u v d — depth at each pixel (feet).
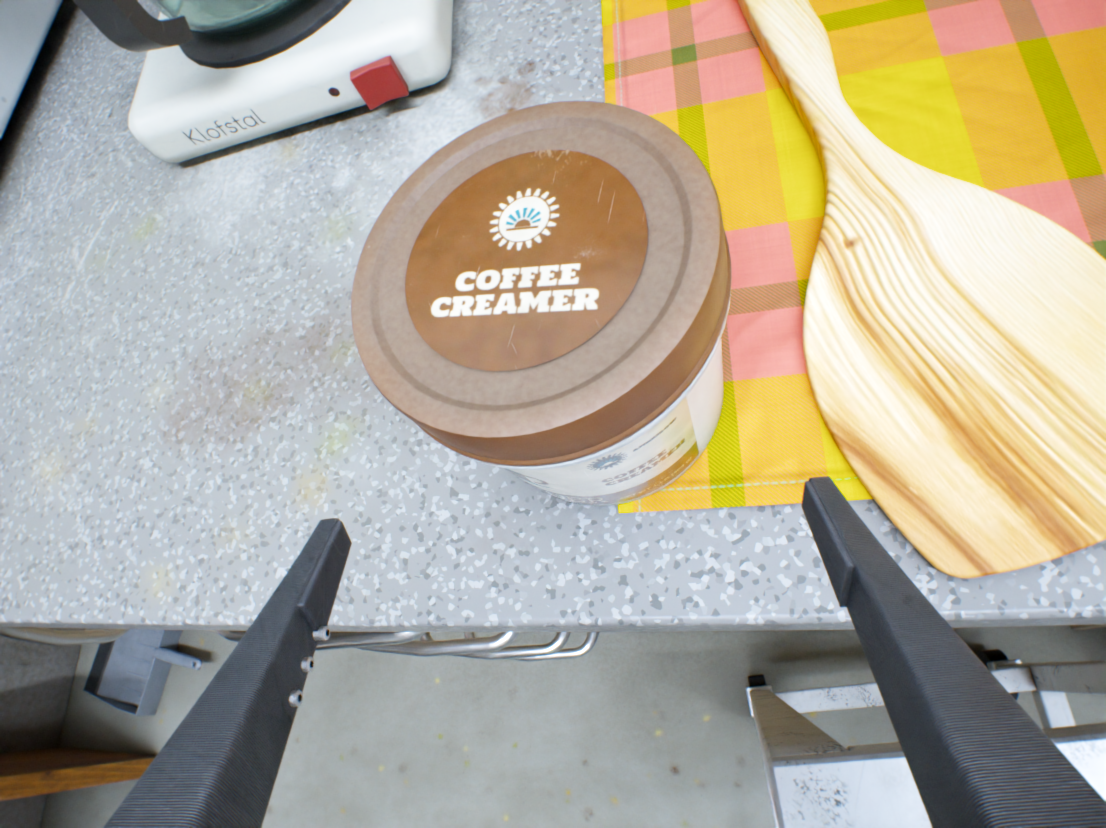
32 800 4.115
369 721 3.772
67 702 4.422
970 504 0.618
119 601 0.894
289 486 0.878
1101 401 0.613
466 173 0.573
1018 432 0.626
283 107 1.067
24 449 1.064
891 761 0.654
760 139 0.852
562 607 0.714
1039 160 0.732
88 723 4.324
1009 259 0.680
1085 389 0.620
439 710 3.678
